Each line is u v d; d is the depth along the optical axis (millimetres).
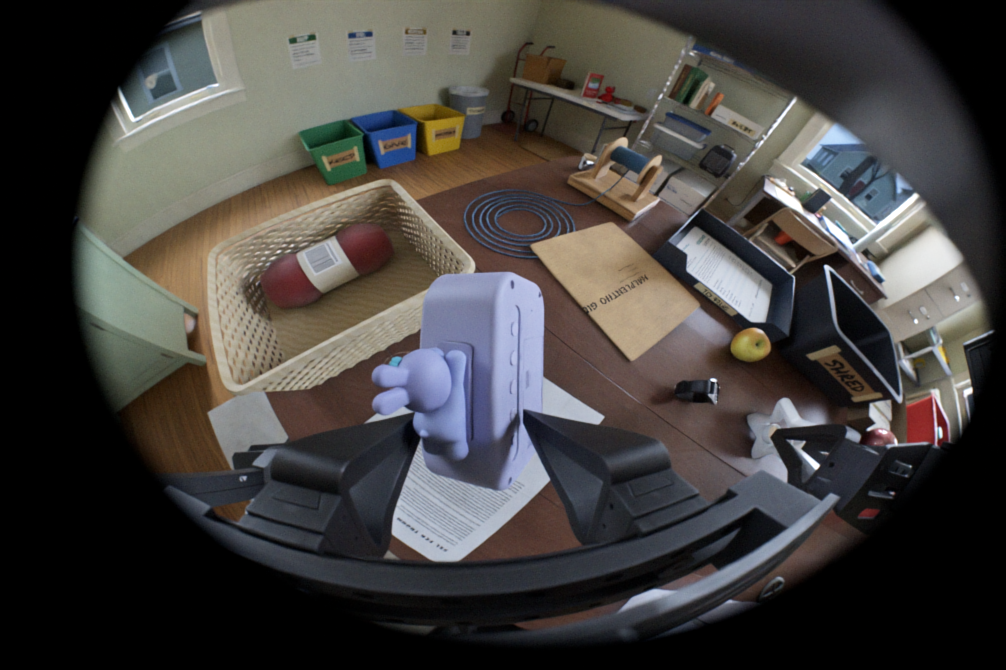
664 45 1379
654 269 481
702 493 209
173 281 710
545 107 2522
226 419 234
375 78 1474
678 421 288
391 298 335
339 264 283
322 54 1033
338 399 228
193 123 681
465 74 1980
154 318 391
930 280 561
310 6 676
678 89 1288
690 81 1202
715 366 359
